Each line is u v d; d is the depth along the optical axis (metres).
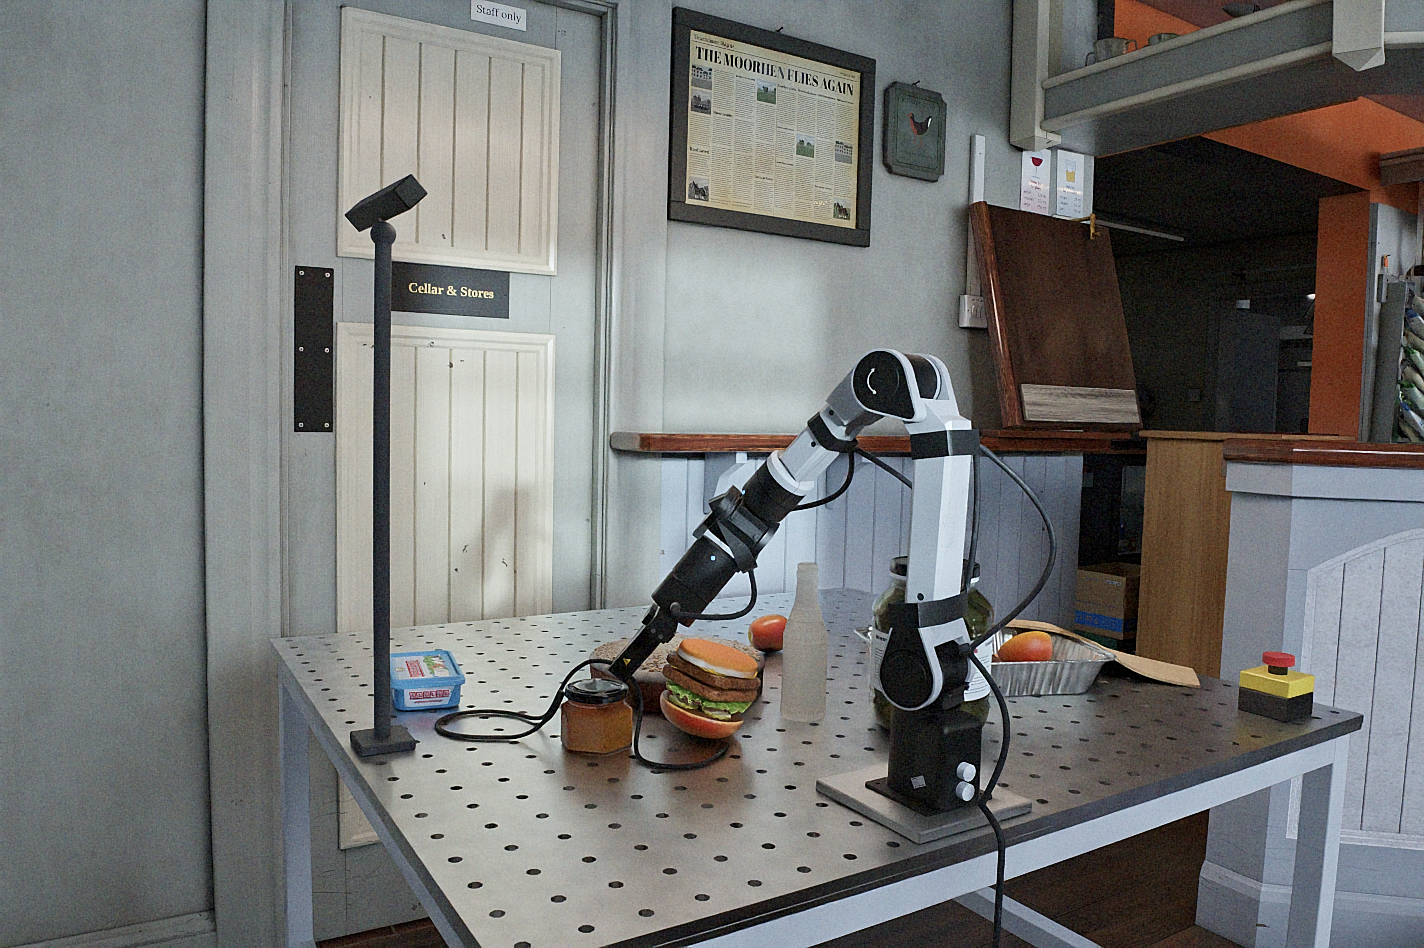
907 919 2.149
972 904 1.831
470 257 2.036
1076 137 2.774
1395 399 3.719
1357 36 1.964
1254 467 2.007
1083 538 6.697
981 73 2.702
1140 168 4.913
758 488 1.060
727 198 2.302
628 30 2.135
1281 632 1.985
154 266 1.710
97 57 1.639
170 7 1.690
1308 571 1.965
